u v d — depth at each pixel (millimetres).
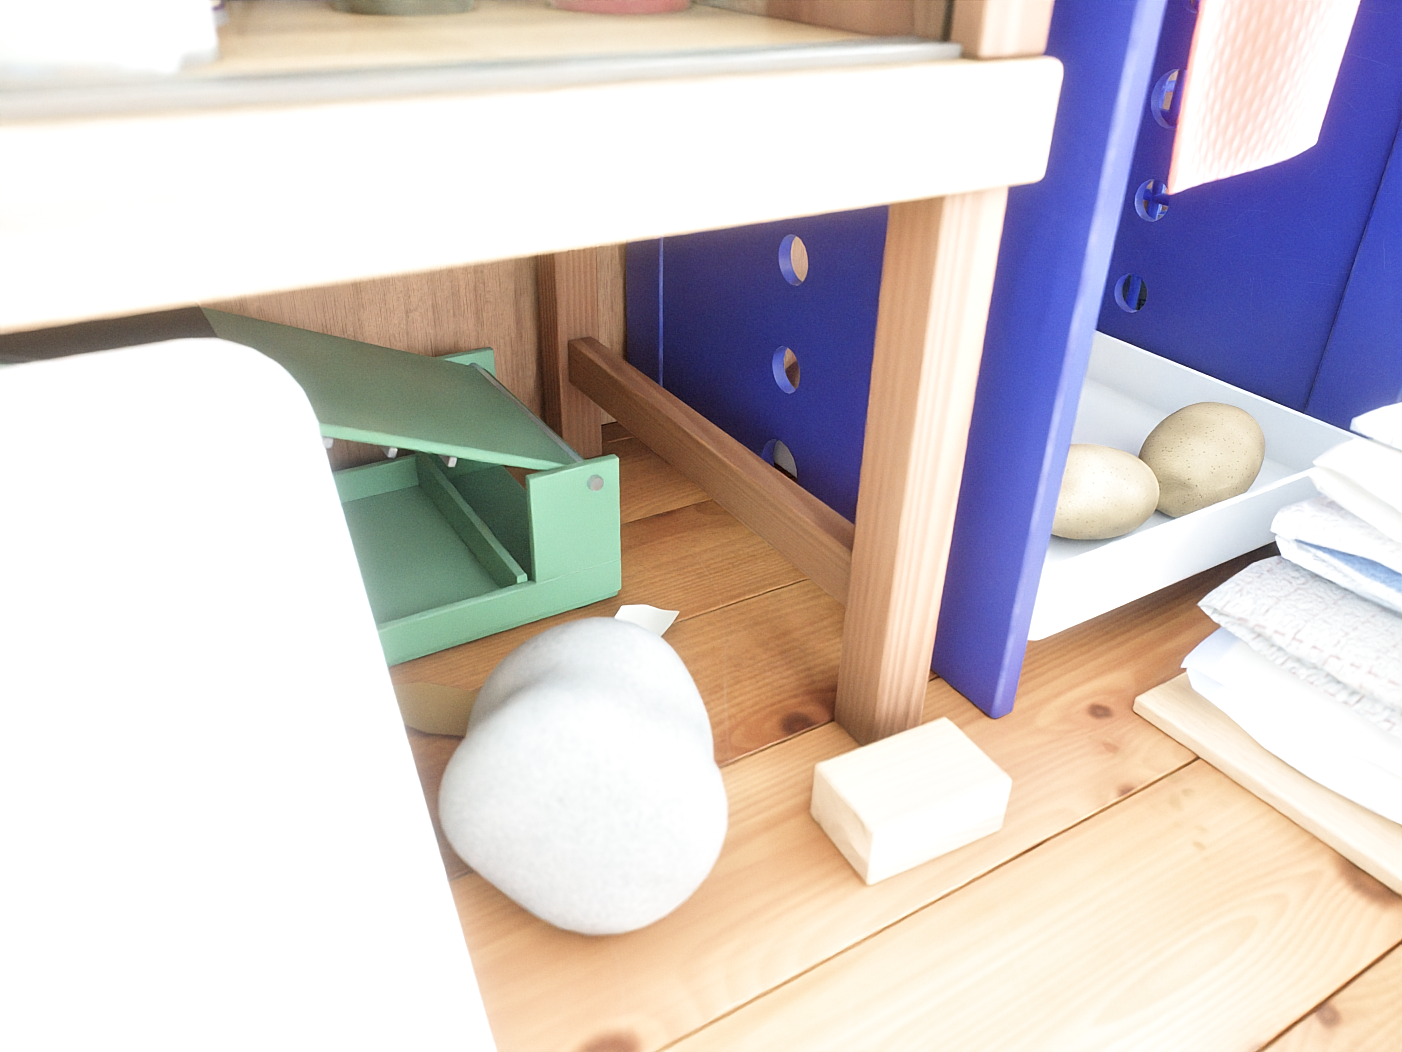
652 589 616
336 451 701
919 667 489
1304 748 485
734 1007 388
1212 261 681
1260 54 401
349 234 261
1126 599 538
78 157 225
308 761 333
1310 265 629
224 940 317
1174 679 542
